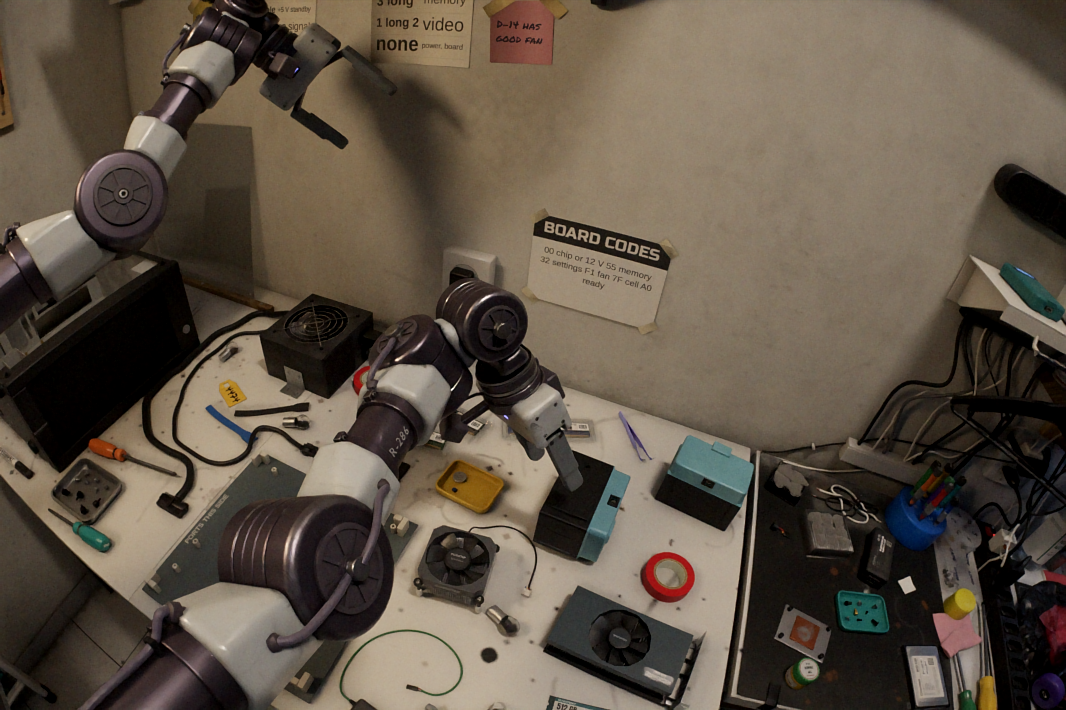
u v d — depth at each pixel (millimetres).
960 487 703
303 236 941
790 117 560
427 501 723
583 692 545
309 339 817
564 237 774
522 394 536
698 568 694
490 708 518
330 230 911
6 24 484
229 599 248
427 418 436
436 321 493
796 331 735
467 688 533
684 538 730
